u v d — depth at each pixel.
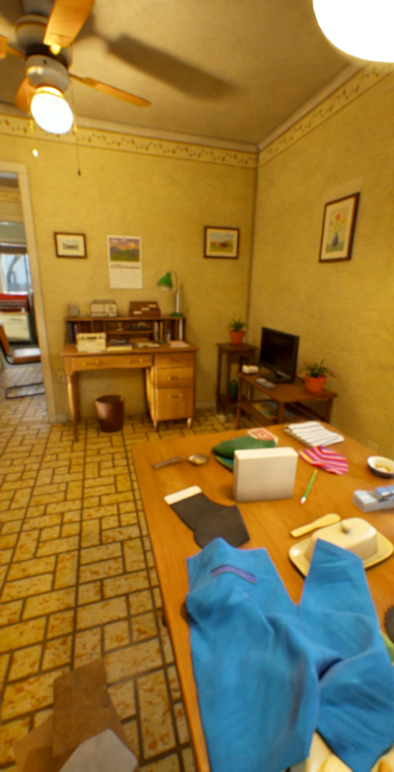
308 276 2.258
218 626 0.483
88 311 2.760
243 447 0.922
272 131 2.488
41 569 1.443
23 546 1.567
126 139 2.480
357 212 1.799
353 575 0.558
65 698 1.002
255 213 2.921
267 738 0.368
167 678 1.056
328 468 0.913
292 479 0.782
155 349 2.523
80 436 2.707
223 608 0.494
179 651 0.460
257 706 0.397
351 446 1.065
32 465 2.262
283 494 0.791
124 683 1.041
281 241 2.550
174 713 0.973
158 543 0.652
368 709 0.383
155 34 1.566
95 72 1.850
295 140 2.288
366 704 0.385
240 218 2.912
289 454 0.763
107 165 2.493
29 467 2.236
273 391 1.952
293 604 0.523
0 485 2.032
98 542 1.601
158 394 2.653
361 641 0.452
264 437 1.075
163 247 2.790
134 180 2.576
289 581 0.572
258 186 2.834
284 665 0.426
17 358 3.434
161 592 0.552
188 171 2.674
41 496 1.936
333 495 0.812
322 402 2.209
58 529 1.680
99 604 1.291
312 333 2.261
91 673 1.065
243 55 1.693
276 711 0.387
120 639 1.167
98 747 0.900
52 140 2.348
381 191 1.643
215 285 3.024
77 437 2.584
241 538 0.656
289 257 2.461
